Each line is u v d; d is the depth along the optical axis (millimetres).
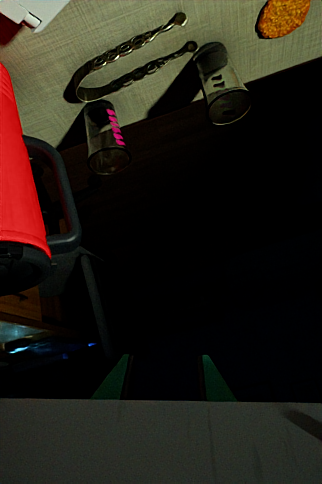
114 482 92
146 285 2648
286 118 1847
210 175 2178
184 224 2733
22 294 1357
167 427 108
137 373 3699
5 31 341
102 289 1506
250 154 2072
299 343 3474
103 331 1434
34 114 439
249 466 96
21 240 278
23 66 378
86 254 1630
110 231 2546
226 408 114
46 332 1475
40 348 1605
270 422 109
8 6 270
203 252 2604
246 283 2593
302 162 2004
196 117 1681
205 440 103
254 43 421
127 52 372
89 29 359
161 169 1999
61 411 114
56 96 423
